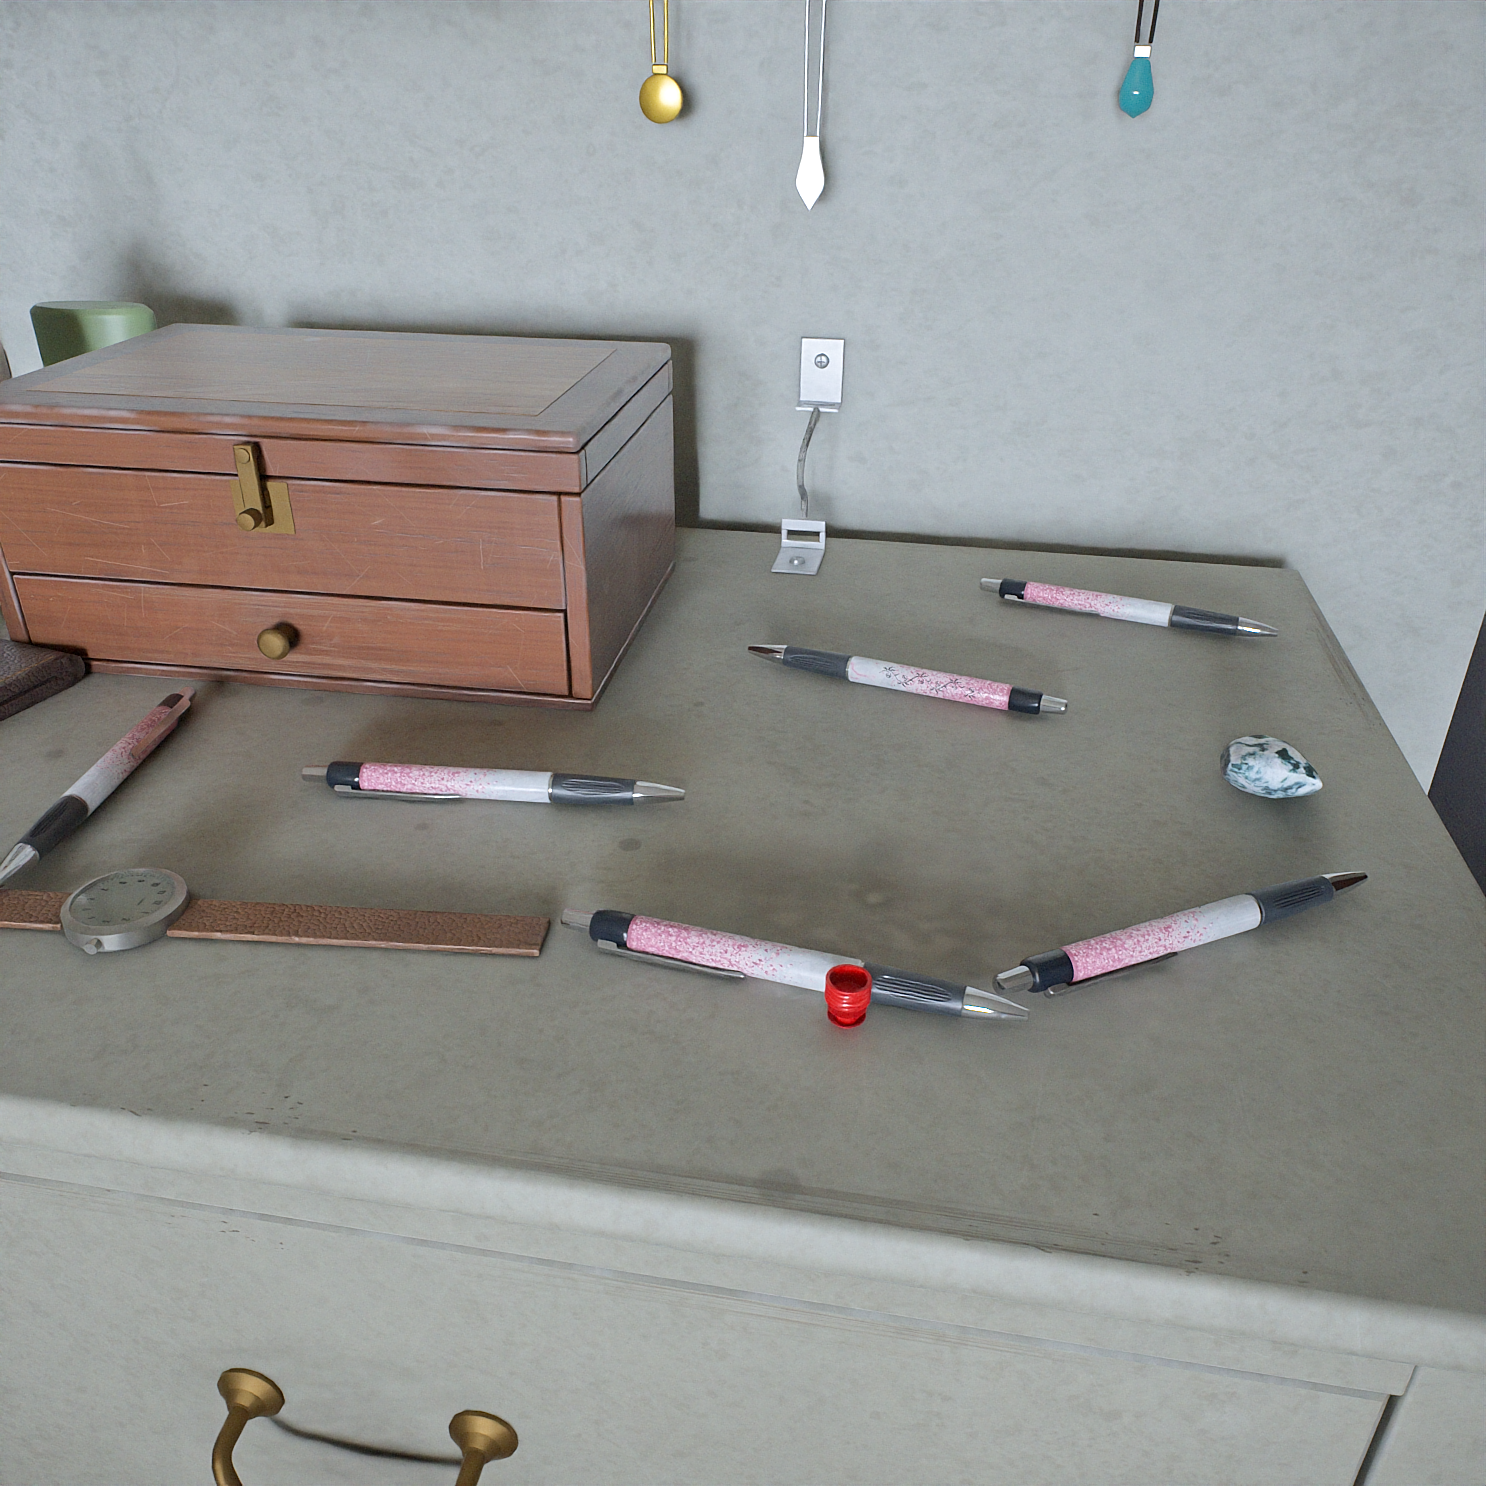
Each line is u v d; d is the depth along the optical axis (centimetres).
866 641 58.4
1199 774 47.9
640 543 57.7
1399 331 63.8
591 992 36.4
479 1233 33.5
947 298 66.8
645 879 41.4
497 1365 36.3
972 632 59.5
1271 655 57.5
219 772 47.3
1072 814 45.2
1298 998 36.5
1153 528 70.7
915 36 61.4
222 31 66.9
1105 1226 29.3
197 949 38.0
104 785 44.7
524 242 69.3
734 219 66.8
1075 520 71.3
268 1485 41.7
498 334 72.0
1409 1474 31.5
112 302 65.6
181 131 69.7
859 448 71.5
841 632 59.3
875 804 45.7
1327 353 64.9
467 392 51.4
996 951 38.2
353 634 51.7
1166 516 70.3
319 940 37.9
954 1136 31.7
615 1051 34.3
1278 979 37.2
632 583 56.8
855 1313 32.6
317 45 66.4
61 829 42.2
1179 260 64.0
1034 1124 32.1
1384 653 71.8
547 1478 38.6
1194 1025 35.4
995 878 41.7
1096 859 42.7
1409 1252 28.7
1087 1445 33.4
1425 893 41.1
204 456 48.9
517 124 66.5
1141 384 67.2
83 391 50.9
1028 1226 29.3
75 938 37.6
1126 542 71.4
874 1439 34.8
